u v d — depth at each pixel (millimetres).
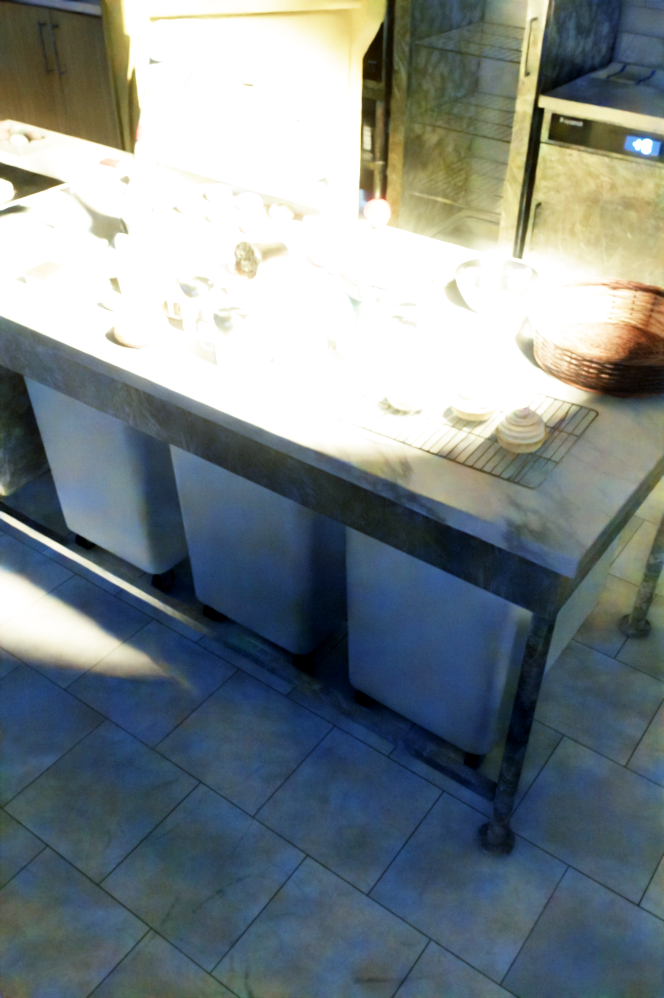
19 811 1948
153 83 1892
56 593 2473
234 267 2023
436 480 1448
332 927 1762
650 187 3165
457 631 1764
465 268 1947
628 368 1600
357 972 1696
